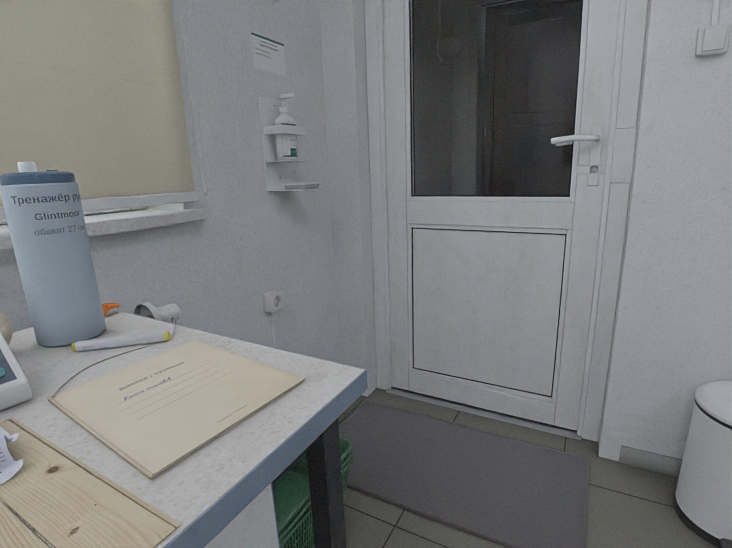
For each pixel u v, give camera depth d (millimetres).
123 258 900
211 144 1083
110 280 878
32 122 709
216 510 270
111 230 824
